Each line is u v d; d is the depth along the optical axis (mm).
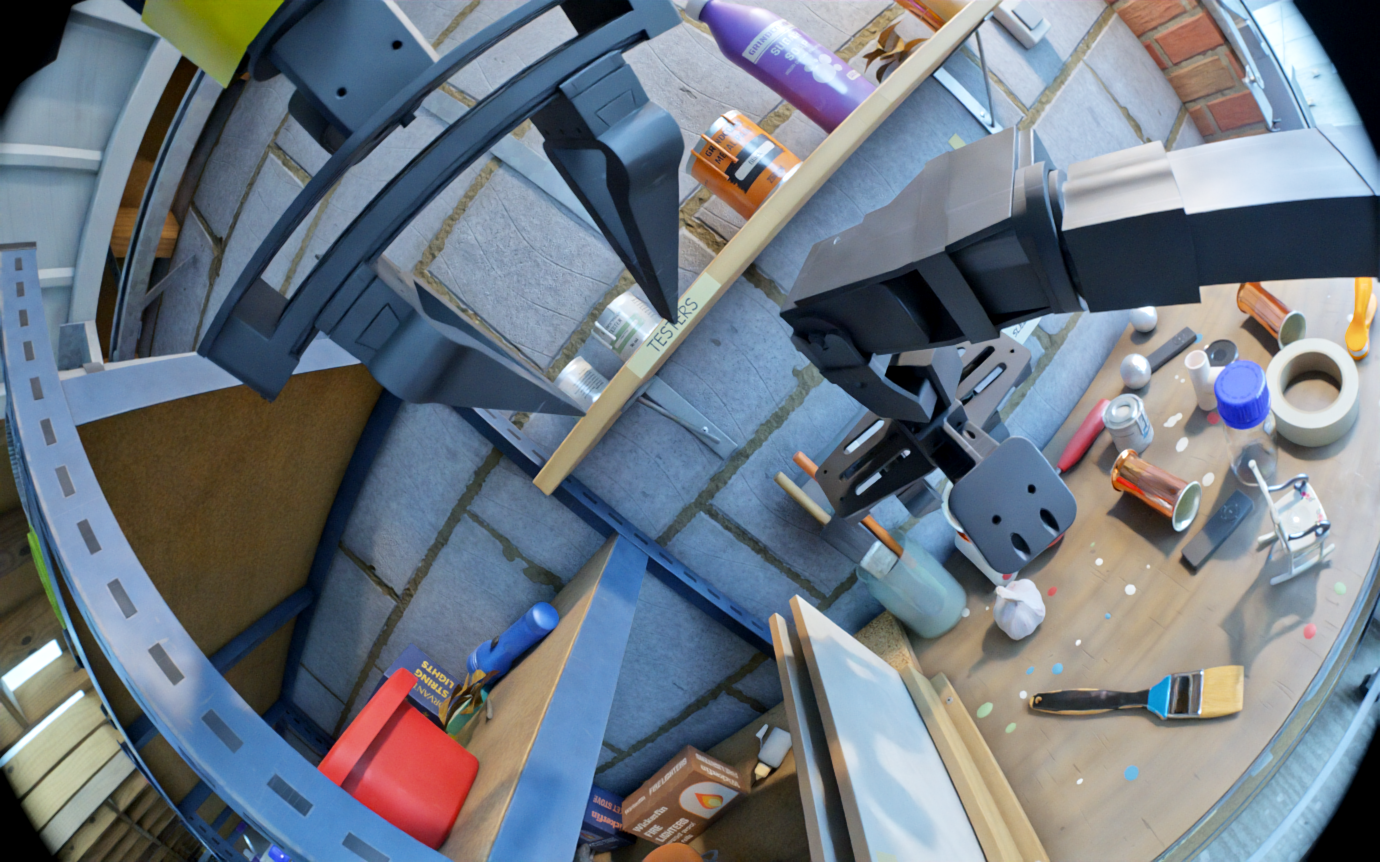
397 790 182
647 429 498
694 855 265
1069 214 75
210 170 421
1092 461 377
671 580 536
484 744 284
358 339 86
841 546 448
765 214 289
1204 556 191
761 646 556
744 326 464
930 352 171
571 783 200
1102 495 341
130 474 161
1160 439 296
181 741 70
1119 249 65
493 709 354
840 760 199
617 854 536
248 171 426
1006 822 205
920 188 130
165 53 137
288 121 406
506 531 542
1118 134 344
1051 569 353
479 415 461
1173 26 189
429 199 83
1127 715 187
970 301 116
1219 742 101
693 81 396
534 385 131
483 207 443
